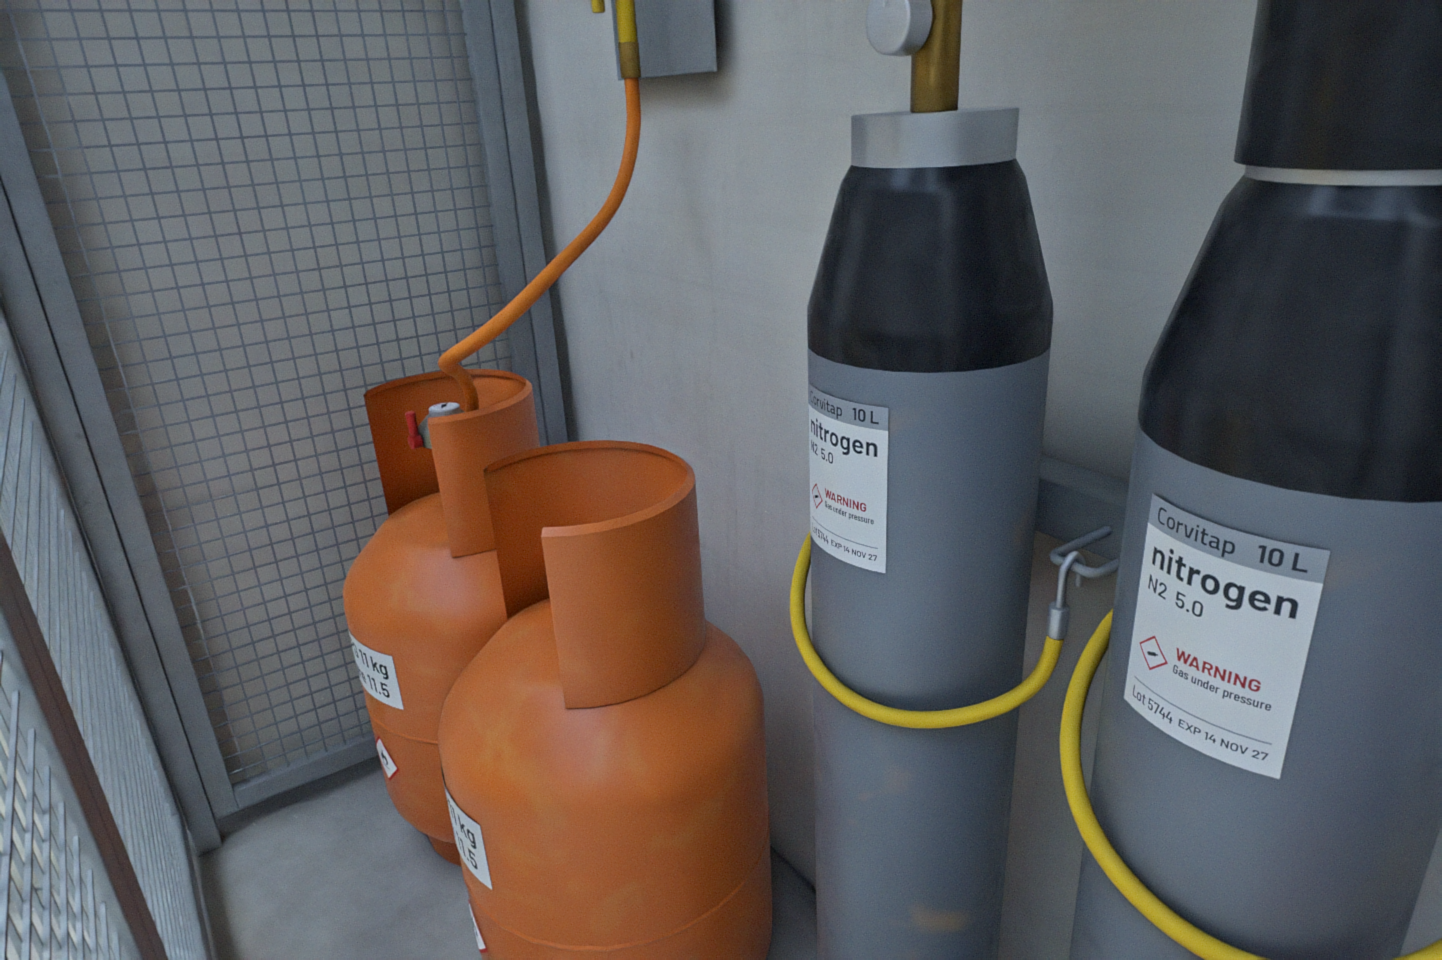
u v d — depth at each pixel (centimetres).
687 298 100.5
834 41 72.6
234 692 123.9
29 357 95.3
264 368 114.5
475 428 96.5
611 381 121.5
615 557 69.9
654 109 96.3
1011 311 47.8
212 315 109.6
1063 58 57.0
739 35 81.9
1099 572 51.7
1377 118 29.4
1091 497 57.2
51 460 97.6
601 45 101.8
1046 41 57.6
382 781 132.3
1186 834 39.7
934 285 47.0
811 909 107.6
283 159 104.5
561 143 115.8
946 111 48.5
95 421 100.6
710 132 89.2
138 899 62.4
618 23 85.4
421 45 113.9
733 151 87.0
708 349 99.6
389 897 112.6
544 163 121.3
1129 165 55.2
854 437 51.3
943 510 51.0
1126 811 42.6
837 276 50.1
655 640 74.3
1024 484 52.5
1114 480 58.8
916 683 55.4
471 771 75.5
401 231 118.9
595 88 105.3
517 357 126.2
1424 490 30.8
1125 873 42.4
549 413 130.8
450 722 80.1
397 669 101.2
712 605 114.1
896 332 47.8
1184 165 52.5
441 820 108.7
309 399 118.5
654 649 74.5
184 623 117.8
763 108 81.8
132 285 104.2
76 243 100.3
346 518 125.7
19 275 92.9
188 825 118.7
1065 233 60.0
